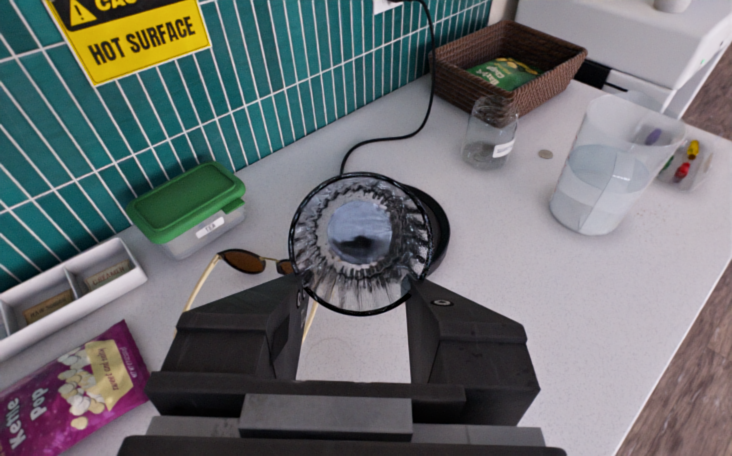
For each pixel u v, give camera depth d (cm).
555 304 48.8
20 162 44.7
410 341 17.6
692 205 59.7
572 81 84.0
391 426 9.1
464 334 11.3
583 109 77.0
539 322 47.3
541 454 8.8
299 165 66.8
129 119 50.1
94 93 46.0
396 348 45.3
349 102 75.7
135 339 46.3
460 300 14.5
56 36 40.8
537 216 58.6
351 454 8.6
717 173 64.4
